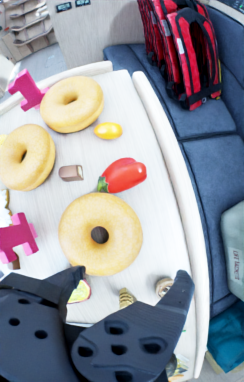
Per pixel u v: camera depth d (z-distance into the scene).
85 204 0.133
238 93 0.405
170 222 0.174
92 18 0.305
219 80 0.414
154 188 0.177
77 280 0.077
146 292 0.162
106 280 0.163
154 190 0.177
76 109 0.143
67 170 0.158
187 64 0.313
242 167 0.457
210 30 0.208
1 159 0.133
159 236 0.171
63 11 0.199
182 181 0.161
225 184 0.445
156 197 0.176
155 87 0.486
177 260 0.169
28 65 1.019
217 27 0.225
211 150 0.464
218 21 0.184
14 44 0.661
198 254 0.153
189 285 0.057
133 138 0.183
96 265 0.126
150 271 0.166
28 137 0.138
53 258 0.163
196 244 0.154
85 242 0.136
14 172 0.133
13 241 0.112
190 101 0.429
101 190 0.175
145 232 0.171
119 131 0.164
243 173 0.454
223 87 0.471
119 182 0.155
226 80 0.428
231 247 0.379
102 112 0.186
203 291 0.147
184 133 0.474
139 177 0.154
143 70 0.494
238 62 0.293
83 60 0.605
